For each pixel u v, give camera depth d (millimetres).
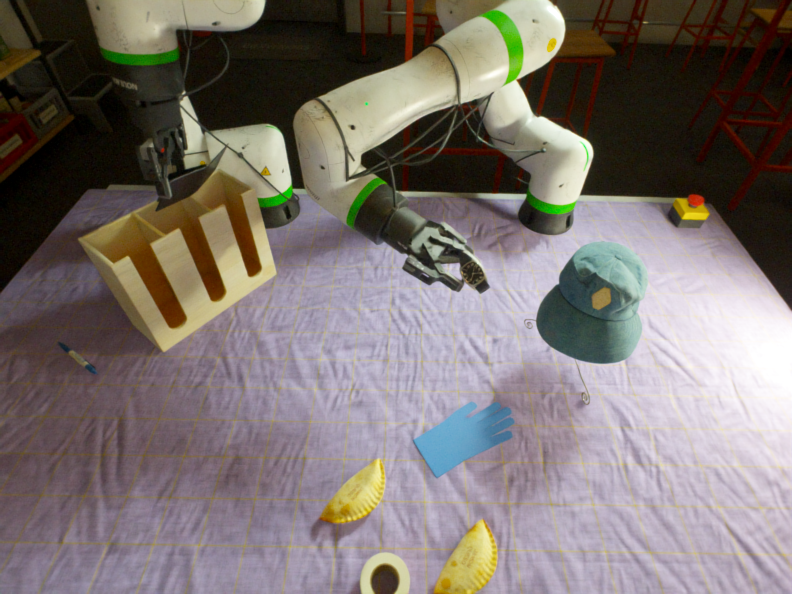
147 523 745
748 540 747
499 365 971
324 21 4571
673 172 2833
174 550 719
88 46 3068
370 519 757
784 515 775
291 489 787
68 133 3002
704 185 2741
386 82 713
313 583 693
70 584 685
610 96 3568
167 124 731
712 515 772
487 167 2827
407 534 742
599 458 836
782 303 1112
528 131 1186
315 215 1310
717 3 4147
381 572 705
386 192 797
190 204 945
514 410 899
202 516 754
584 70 3914
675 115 3368
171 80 691
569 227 1280
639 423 886
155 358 965
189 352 977
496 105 1129
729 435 873
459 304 1088
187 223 1003
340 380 937
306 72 3760
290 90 3520
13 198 2508
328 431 861
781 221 2514
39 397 897
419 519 758
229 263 1003
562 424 881
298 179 2693
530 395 923
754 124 2706
